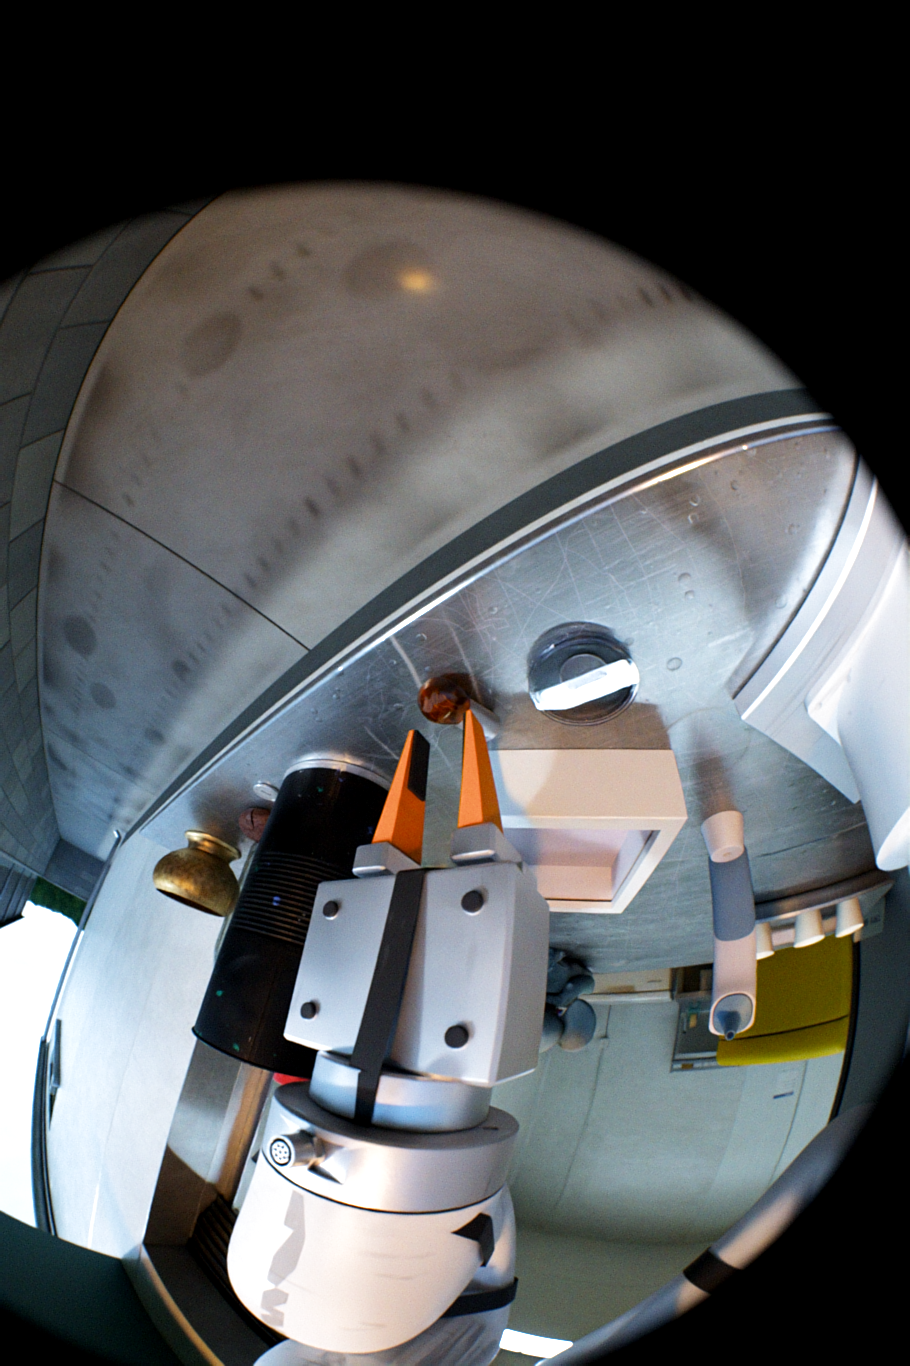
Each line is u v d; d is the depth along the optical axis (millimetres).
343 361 504
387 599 1023
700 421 255
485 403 531
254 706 1675
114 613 1434
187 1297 194
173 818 485
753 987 134
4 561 918
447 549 882
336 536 984
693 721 142
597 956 583
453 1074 74
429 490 790
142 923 1382
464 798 131
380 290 294
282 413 658
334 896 133
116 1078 826
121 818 4347
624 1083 2040
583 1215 1369
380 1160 60
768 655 91
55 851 8053
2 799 2494
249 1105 640
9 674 1583
